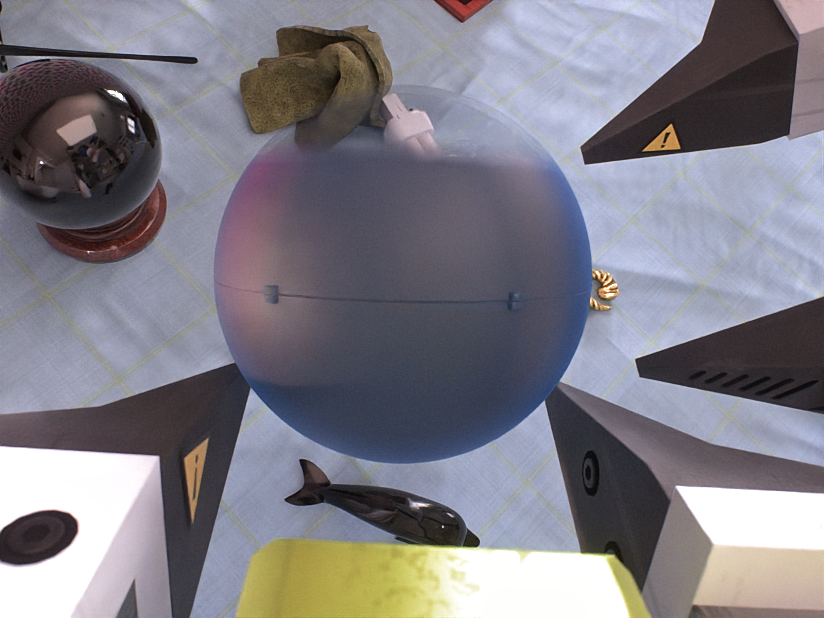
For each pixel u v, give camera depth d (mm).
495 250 101
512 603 50
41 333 402
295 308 103
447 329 100
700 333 489
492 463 420
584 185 526
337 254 99
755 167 569
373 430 110
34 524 69
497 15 587
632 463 100
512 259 102
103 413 99
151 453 87
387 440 112
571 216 114
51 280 416
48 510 72
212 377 127
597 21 608
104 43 497
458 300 99
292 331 104
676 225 527
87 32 498
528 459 426
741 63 170
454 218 99
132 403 105
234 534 376
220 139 481
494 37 575
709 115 184
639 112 187
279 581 51
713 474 93
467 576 52
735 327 143
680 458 98
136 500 75
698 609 79
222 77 504
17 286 411
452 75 548
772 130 189
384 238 98
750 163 570
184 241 443
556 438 139
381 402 105
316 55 470
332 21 548
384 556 54
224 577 366
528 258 104
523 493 416
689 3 643
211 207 458
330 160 104
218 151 477
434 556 54
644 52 602
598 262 498
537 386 114
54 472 78
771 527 80
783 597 80
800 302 518
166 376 405
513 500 413
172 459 88
